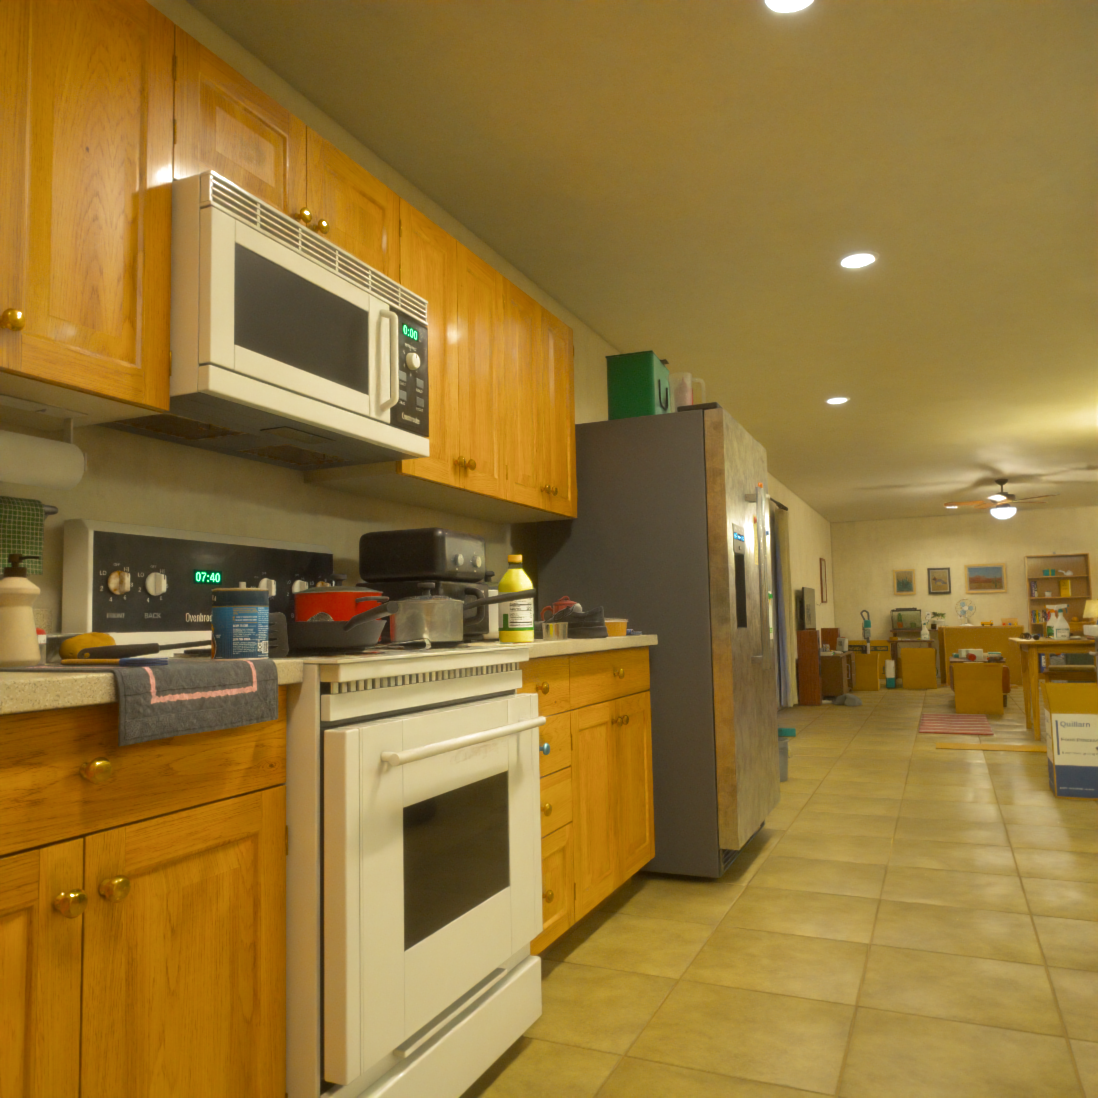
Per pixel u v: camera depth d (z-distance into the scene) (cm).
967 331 480.0
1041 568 1307.1
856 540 1420.7
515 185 309.6
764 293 417.6
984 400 636.4
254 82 236.2
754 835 377.0
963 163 300.9
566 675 256.8
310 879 144.2
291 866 145.9
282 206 195.9
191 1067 125.8
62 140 145.6
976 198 326.4
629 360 359.9
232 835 135.0
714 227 346.1
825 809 444.1
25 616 133.8
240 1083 134.3
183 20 214.3
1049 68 249.3
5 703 100.0
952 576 1359.5
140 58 162.0
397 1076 153.5
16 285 136.8
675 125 274.1
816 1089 181.2
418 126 271.7
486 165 295.7
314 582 231.3
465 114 265.9
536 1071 190.8
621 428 345.7
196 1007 127.1
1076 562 1289.1
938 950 254.7
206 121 175.9
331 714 146.4
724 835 319.6
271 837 142.7
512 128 273.9
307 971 143.3
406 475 238.3
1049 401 643.5
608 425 348.0
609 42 234.1
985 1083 182.2
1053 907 289.8
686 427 334.8
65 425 164.4
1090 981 231.3
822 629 1167.3
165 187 164.8
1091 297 431.9
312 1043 142.1
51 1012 106.8
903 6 222.6
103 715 115.5
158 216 162.9
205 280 162.2
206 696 125.4
